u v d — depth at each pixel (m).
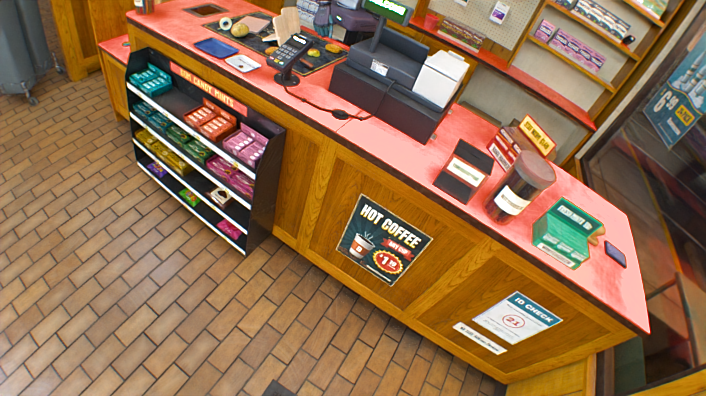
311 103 1.010
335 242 1.338
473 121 1.265
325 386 1.239
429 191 0.895
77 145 1.688
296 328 1.385
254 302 1.414
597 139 1.928
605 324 0.826
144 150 1.439
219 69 1.058
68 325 1.054
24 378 0.840
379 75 1.019
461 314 1.183
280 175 1.268
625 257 0.946
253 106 1.114
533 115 2.365
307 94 1.052
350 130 0.974
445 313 1.233
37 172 1.467
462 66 0.993
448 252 1.028
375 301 1.447
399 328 1.515
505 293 0.995
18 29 1.461
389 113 1.028
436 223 0.983
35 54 1.733
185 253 1.472
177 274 1.388
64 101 1.902
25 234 1.220
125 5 1.494
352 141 0.941
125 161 1.727
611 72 1.848
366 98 1.040
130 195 1.587
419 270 1.159
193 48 1.087
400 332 1.501
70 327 1.053
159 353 1.129
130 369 1.045
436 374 1.389
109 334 1.102
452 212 0.894
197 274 1.420
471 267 1.003
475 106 2.598
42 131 1.666
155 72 1.282
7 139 1.526
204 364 1.161
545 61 2.083
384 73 1.005
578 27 1.819
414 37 2.237
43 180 1.450
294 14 1.338
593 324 0.859
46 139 1.637
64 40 1.803
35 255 1.180
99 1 1.337
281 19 1.214
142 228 1.483
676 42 1.309
